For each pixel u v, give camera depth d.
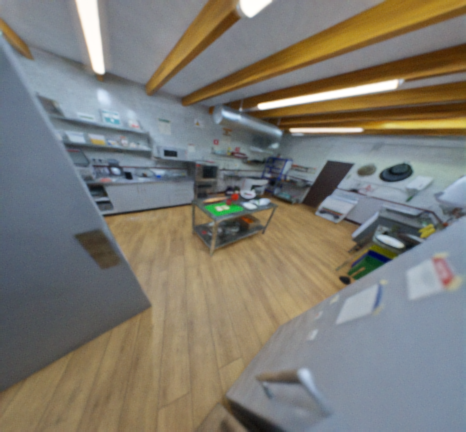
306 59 0.902
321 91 1.309
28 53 1.377
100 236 0.579
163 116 2.407
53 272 0.548
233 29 0.886
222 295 1.395
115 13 0.891
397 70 0.955
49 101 1.546
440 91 1.132
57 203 0.436
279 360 0.564
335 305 0.570
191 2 0.753
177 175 3.015
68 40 1.243
